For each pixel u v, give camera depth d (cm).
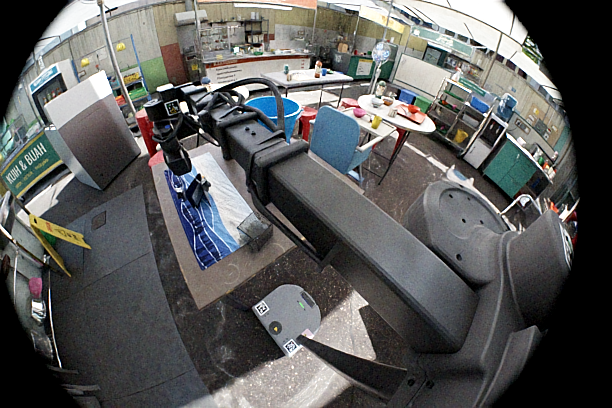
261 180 15.1
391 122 124.2
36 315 40.6
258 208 17.4
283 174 14.0
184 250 50.9
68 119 94.5
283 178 13.7
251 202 64.8
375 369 15.3
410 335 8.9
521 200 68.2
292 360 82.9
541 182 124.1
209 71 261.8
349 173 147.0
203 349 82.7
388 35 481.5
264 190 16.1
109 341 71.1
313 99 341.5
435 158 229.4
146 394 55.8
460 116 220.4
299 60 346.3
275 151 14.9
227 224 58.0
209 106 22.2
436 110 264.8
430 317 7.3
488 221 12.1
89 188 157.8
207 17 302.5
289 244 54.6
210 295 43.1
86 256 106.4
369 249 10.0
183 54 342.1
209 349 83.2
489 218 12.3
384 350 84.5
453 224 11.8
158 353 75.7
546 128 176.4
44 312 50.0
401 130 187.4
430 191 13.9
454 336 6.3
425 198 13.5
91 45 196.8
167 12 263.3
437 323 7.0
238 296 105.9
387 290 9.1
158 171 74.1
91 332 70.1
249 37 421.6
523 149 136.3
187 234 54.4
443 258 10.0
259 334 91.8
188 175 72.8
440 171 208.3
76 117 102.6
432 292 8.1
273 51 293.9
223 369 76.6
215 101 23.4
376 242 10.3
